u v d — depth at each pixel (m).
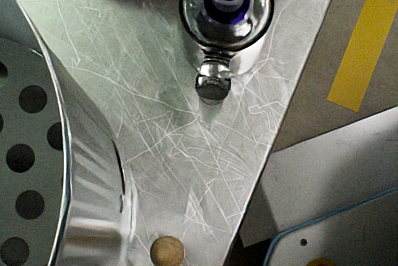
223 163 0.613
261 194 1.314
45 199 0.515
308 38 0.629
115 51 0.625
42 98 0.619
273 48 0.627
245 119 0.618
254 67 0.625
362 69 1.490
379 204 1.244
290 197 1.311
